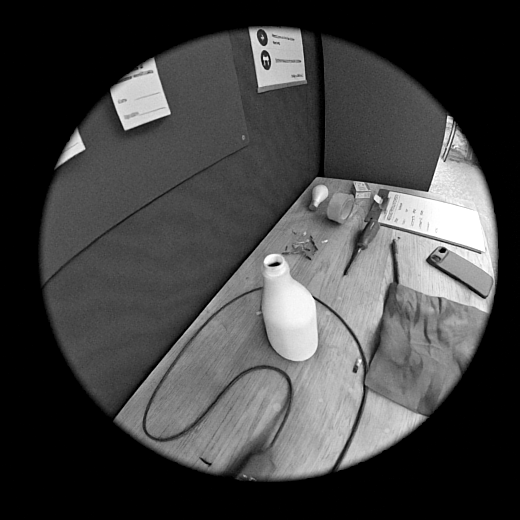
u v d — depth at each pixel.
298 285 0.276
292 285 0.262
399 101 0.593
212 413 0.291
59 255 0.207
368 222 0.532
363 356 0.319
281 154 0.620
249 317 0.410
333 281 0.445
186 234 0.391
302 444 0.246
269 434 0.262
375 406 0.266
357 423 0.251
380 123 0.675
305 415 0.274
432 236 0.495
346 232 0.559
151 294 0.355
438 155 0.636
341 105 0.700
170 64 0.248
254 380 0.322
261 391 0.308
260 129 0.497
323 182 0.801
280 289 0.252
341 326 0.368
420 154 0.670
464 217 0.529
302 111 0.661
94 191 0.226
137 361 0.357
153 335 0.380
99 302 0.275
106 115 0.207
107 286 0.282
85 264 0.247
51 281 0.209
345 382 0.299
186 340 0.390
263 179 0.572
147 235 0.321
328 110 0.735
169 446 0.254
